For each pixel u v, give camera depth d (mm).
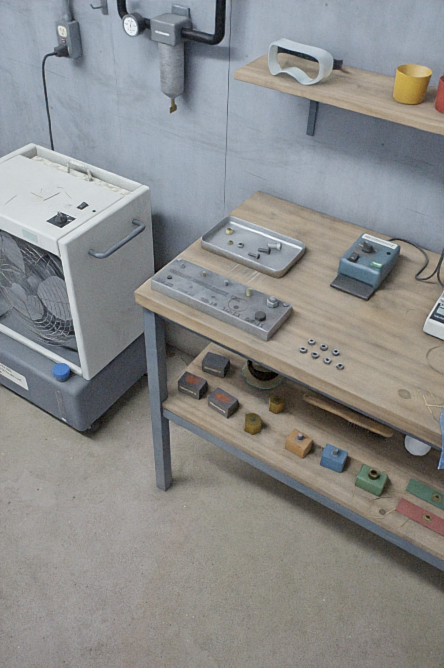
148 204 1930
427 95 1367
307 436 1646
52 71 2067
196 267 1516
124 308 2050
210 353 1869
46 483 2094
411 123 1283
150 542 1945
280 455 1651
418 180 1563
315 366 1318
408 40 1387
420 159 1528
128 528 1979
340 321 1429
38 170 1957
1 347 2151
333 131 1617
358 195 1684
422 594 1846
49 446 2207
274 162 1776
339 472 1611
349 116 1568
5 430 2255
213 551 1929
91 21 1855
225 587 1845
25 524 1979
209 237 1654
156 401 1769
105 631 1742
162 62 1693
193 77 1765
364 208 1697
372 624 1777
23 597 1806
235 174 1881
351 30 1444
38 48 2042
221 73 1706
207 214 2043
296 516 2028
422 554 1495
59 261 2026
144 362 2321
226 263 1584
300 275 1555
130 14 1653
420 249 1647
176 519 2007
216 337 1412
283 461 1637
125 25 1681
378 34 1415
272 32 1555
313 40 1508
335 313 1449
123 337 2119
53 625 1750
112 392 2203
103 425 2284
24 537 1946
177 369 2507
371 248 1524
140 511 2025
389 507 1543
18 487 2079
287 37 1541
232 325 1403
